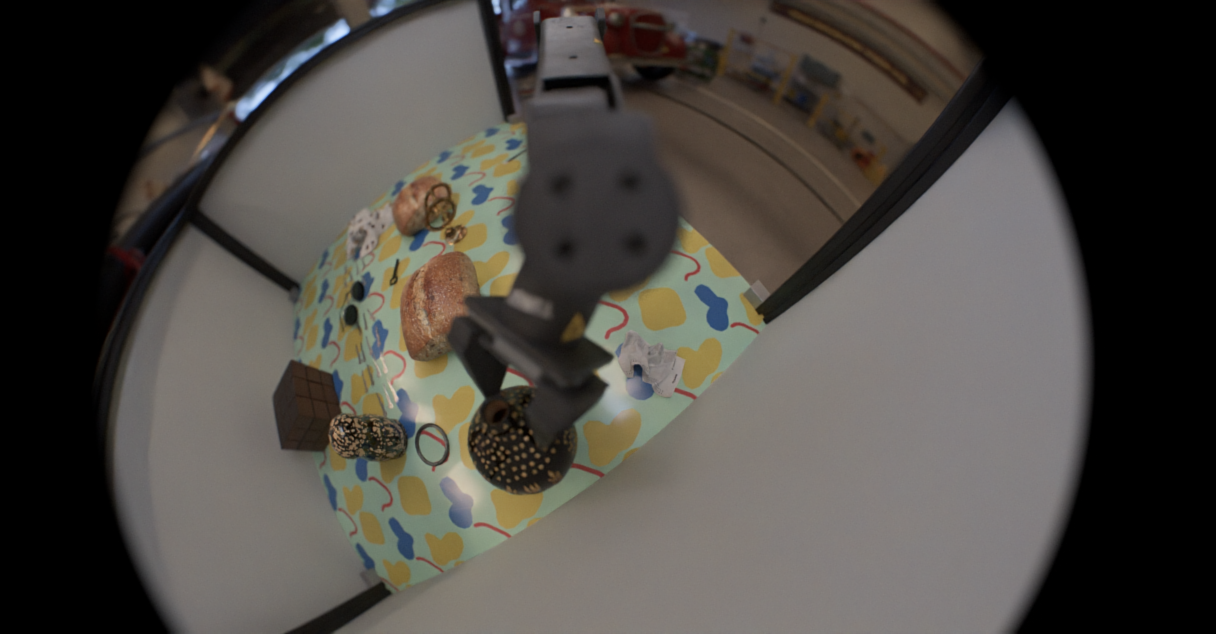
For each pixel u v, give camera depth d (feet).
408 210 1.519
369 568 1.076
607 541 0.502
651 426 1.398
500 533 1.246
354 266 1.722
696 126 6.393
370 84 0.702
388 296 1.613
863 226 0.554
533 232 0.257
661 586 0.244
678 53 5.317
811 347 0.543
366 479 1.278
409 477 1.306
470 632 0.300
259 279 1.022
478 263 1.649
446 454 1.331
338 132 0.889
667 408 1.420
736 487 0.351
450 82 1.296
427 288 1.226
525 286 0.519
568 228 0.258
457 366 1.478
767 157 6.140
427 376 1.463
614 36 4.096
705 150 5.879
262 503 0.493
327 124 0.708
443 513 1.260
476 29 0.783
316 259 1.792
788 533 0.176
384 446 1.104
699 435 0.777
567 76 0.334
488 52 1.146
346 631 0.351
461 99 1.596
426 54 0.790
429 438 1.372
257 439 0.691
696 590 0.198
